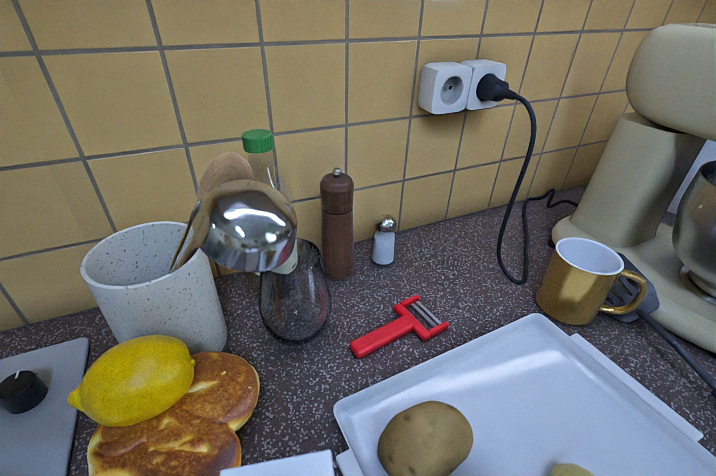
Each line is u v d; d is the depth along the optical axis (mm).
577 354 450
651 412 386
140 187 450
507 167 713
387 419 387
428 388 417
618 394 411
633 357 461
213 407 344
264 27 414
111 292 335
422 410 342
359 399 395
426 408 343
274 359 448
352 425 381
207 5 382
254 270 282
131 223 469
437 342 474
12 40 336
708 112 445
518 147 696
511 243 660
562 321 502
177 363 321
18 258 436
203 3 379
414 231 686
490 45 550
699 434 361
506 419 389
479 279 578
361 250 634
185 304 375
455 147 630
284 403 402
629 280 531
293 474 209
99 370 302
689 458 358
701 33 441
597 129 768
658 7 653
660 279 531
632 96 523
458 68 505
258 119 466
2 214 405
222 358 389
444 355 435
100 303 353
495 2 516
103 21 355
